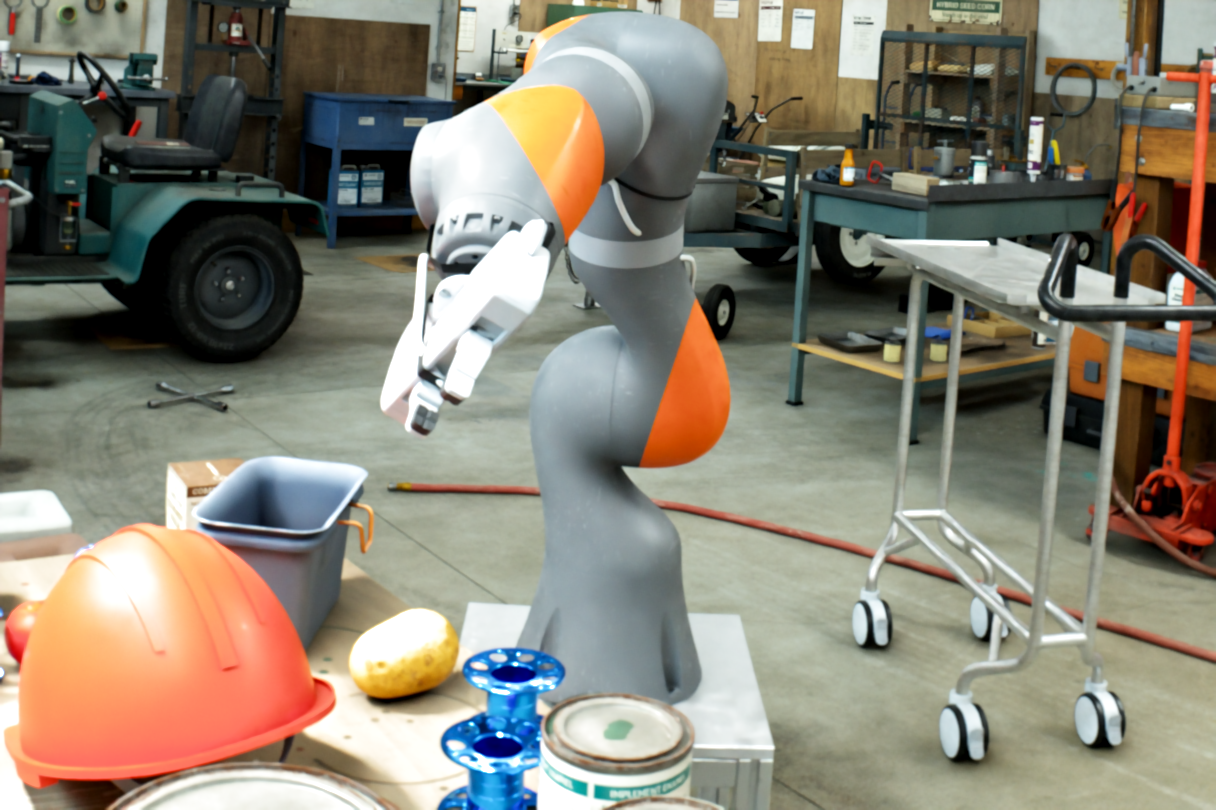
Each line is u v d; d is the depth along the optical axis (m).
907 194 4.862
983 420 5.040
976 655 2.960
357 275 7.183
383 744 1.088
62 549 2.242
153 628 0.909
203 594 0.941
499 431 4.534
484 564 3.347
